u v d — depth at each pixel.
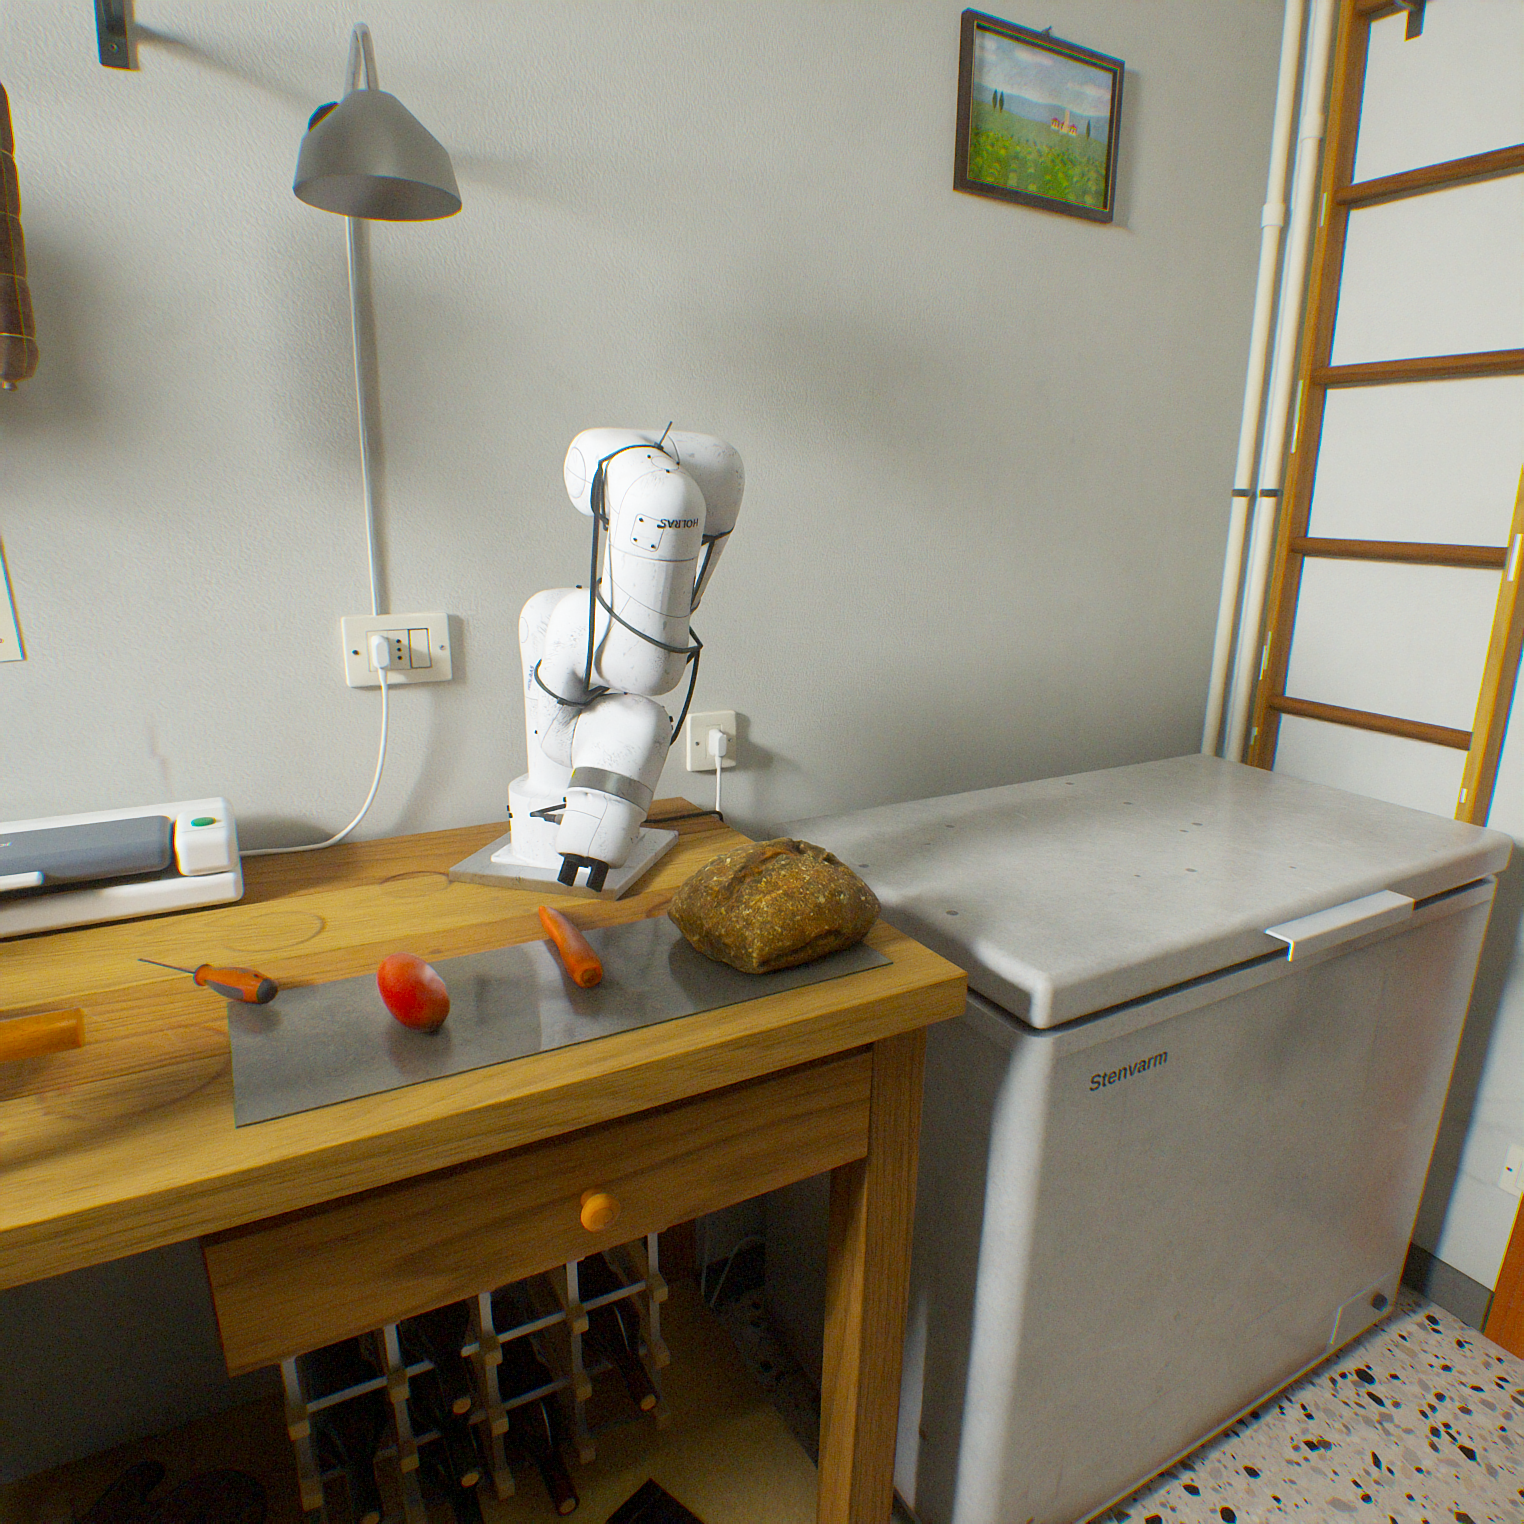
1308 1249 1.308
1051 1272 1.017
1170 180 1.514
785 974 0.829
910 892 1.093
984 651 1.554
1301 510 1.625
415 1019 0.706
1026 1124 0.948
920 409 1.389
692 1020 0.757
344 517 1.062
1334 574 1.620
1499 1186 1.483
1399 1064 1.307
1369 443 1.542
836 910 0.841
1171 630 1.759
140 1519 1.042
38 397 0.905
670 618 0.835
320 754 1.109
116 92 0.876
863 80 1.229
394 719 1.140
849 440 1.345
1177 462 1.666
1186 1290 1.168
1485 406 1.388
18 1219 0.527
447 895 0.989
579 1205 0.732
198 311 0.951
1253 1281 1.251
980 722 1.585
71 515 0.941
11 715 0.955
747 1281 1.617
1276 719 1.726
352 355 1.028
